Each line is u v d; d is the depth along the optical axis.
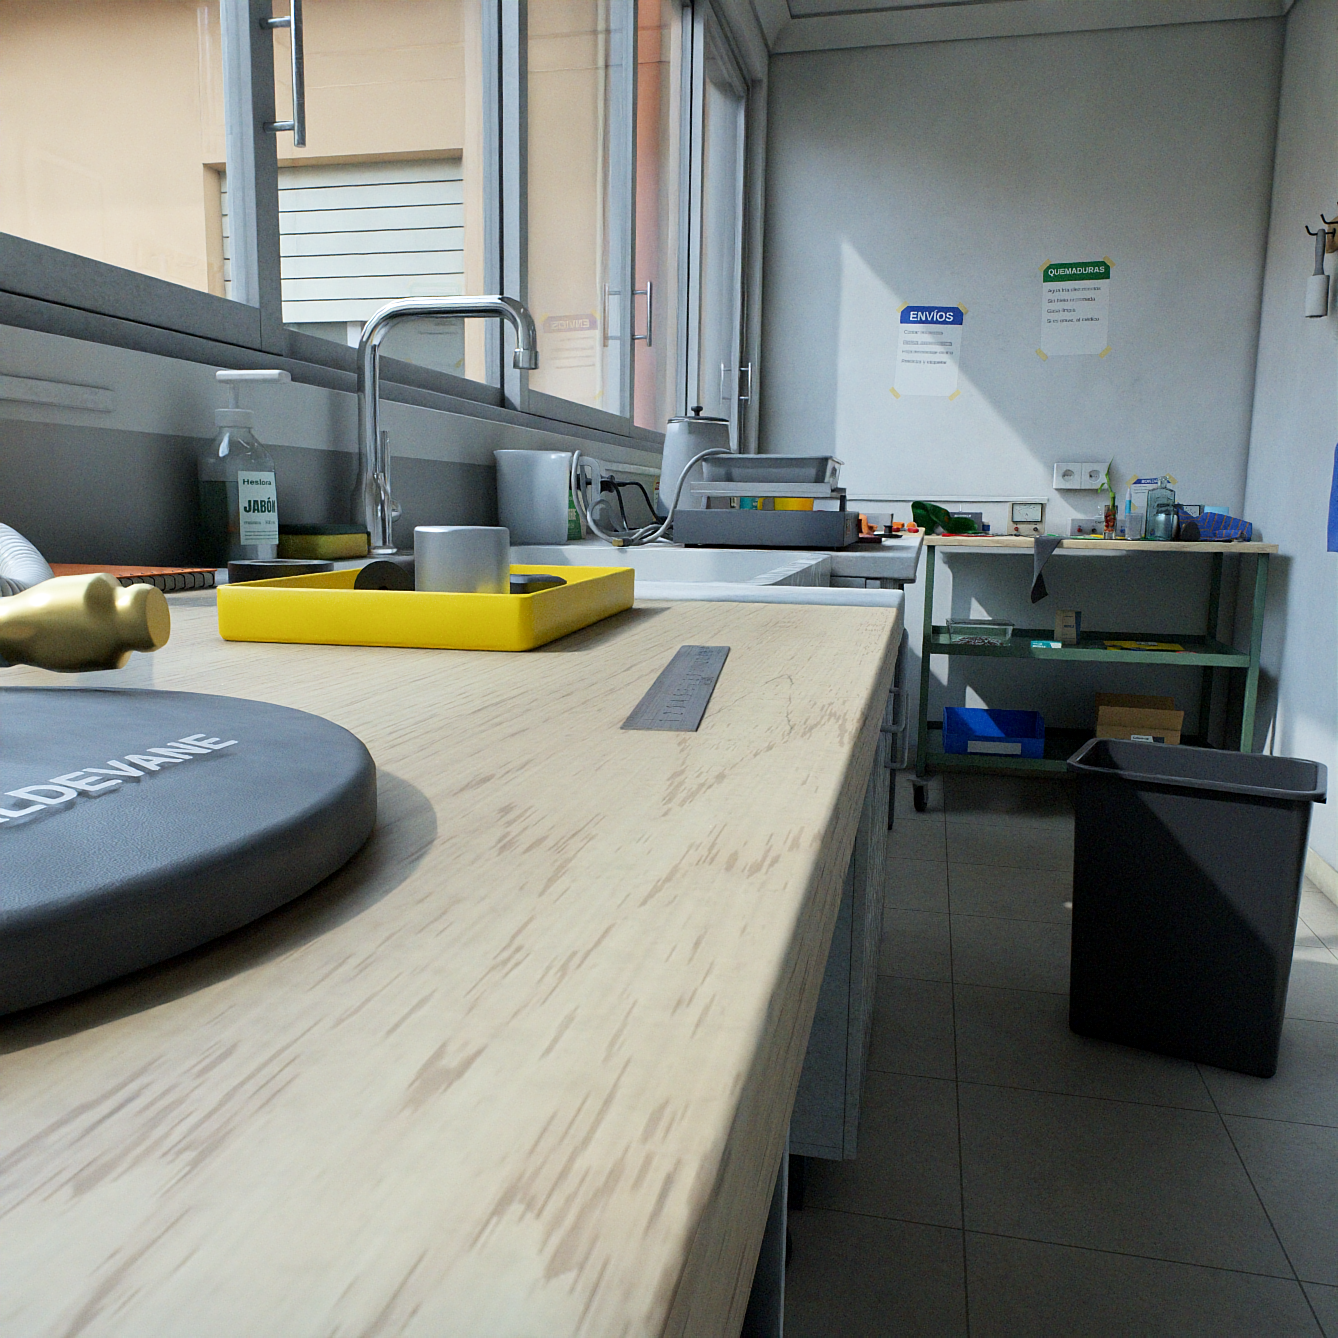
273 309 1.157
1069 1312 1.335
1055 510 3.869
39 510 0.801
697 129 3.123
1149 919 1.941
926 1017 2.102
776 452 4.055
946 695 4.037
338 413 1.195
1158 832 1.911
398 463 1.335
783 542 1.437
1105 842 1.958
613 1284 0.083
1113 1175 1.611
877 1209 1.525
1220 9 3.536
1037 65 3.694
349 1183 0.094
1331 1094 1.845
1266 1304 1.353
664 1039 0.121
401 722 0.290
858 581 1.388
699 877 0.173
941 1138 1.699
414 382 1.552
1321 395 3.035
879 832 1.814
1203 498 3.760
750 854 0.185
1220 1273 1.407
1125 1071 1.910
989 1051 1.974
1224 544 3.205
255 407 1.049
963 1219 1.506
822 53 3.837
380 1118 0.104
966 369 3.872
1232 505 3.743
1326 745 2.872
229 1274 0.083
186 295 1.023
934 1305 1.343
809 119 3.875
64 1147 0.099
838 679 0.373
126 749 0.179
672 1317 0.081
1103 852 1.962
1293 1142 1.702
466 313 1.135
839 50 3.824
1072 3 3.593
